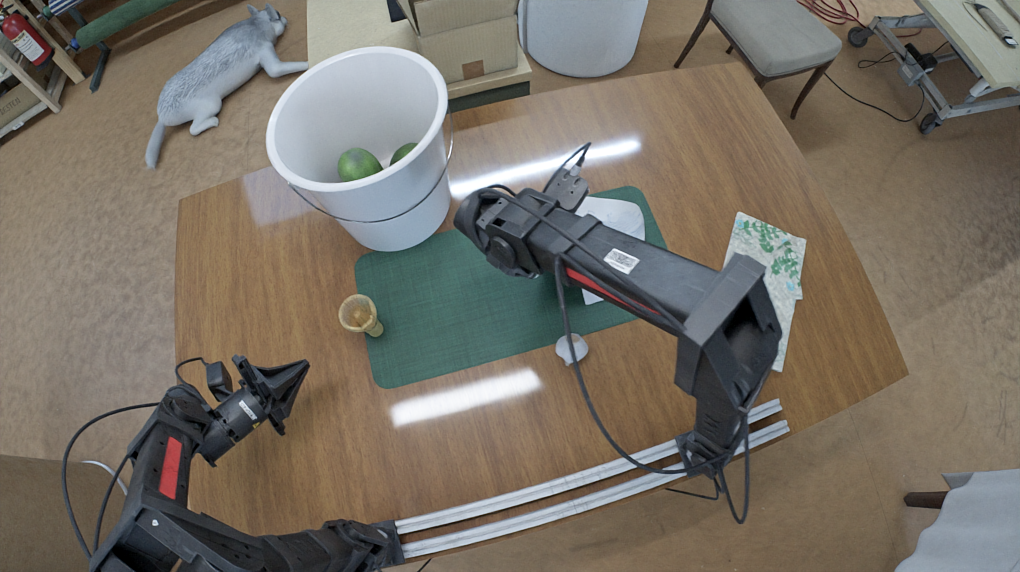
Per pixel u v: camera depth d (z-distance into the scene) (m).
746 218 0.853
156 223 1.729
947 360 1.505
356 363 0.759
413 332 0.777
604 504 0.680
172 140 1.896
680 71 0.995
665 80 0.983
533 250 0.458
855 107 1.965
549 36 1.801
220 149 1.861
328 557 0.445
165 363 1.510
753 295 0.340
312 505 0.673
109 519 1.160
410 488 0.688
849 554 1.269
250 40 1.836
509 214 0.475
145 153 1.876
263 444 0.706
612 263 0.392
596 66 1.900
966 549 0.799
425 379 0.749
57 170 1.873
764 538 1.310
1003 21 1.163
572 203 0.579
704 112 0.951
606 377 0.752
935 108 1.769
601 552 1.313
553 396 0.741
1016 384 1.452
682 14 2.159
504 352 0.765
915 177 1.823
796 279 0.800
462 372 0.755
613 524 1.344
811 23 1.487
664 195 0.873
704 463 0.479
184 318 0.784
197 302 0.796
